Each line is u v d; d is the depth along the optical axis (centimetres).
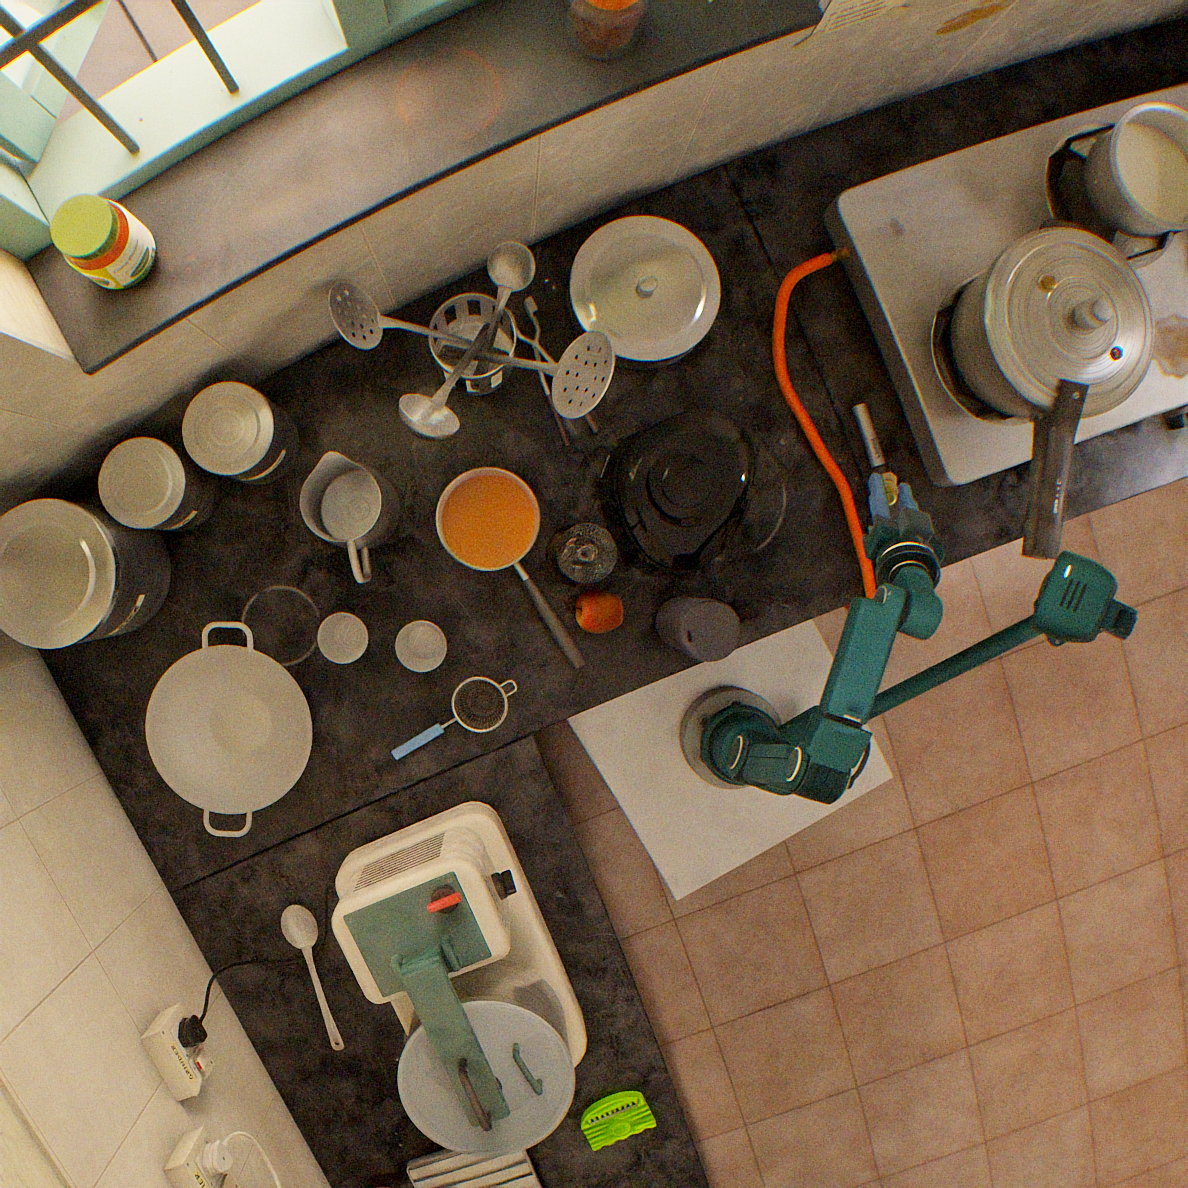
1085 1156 229.0
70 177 79.0
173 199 81.0
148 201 81.4
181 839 154.7
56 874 129.6
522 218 99.1
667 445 105.9
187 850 155.3
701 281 102.7
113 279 81.1
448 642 134.8
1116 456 103.5
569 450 120.7
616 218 106.4
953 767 199.5
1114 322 77.3
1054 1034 218.3
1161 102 69.0
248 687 142.0
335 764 145.2
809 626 130.7
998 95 87.3
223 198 80.3
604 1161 163.6
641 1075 155.9
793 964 226.3
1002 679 189.2
